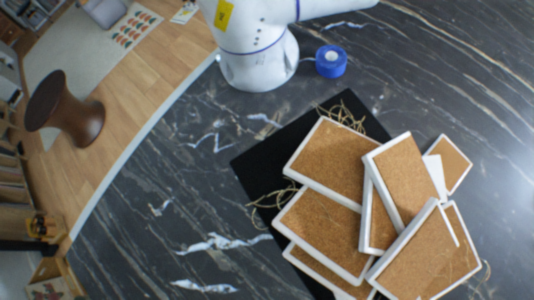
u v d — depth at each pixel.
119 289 0.379
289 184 0.278
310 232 0.204
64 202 1.254
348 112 0.306
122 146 1.380
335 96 0.314
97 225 0.422
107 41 1.730
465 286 0.375
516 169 0.445
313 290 0.240
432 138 0.473
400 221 0.205
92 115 1.362
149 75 1.561
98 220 0.426
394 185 0.215
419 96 0.505
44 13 1.961
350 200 0.223
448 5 0.615
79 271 0.386
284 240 0.258
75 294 0.922
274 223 0.206
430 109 0.494
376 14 0.591
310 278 0.244
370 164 0.210
